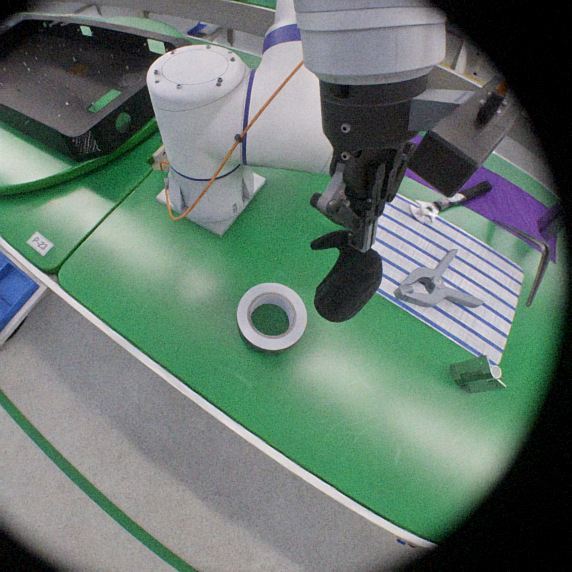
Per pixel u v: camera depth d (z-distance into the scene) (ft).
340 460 1.525
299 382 1.708
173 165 1.833
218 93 1.343
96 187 2.389
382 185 0.822
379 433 1.569
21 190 2.331
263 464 3.747
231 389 1.708
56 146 2.312
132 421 4.029
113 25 2.730
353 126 0.628
